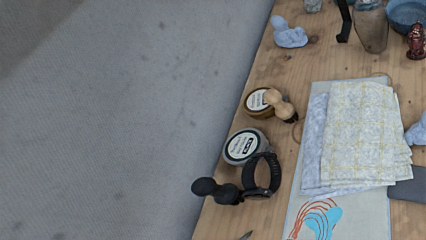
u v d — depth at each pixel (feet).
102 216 0.969
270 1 2.327
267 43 1.993
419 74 1.738
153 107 1.191
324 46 1.937
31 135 0.800
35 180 0.803
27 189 0.785
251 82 1.791
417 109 1.591
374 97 1.468
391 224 1.251
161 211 1.197
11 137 0.760
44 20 0.846
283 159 1.468
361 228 1.246
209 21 1.572
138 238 1.090
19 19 0.791
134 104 1.109
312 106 1.505
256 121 1.617
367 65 1.810
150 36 1.198
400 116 1.562
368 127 1.355
